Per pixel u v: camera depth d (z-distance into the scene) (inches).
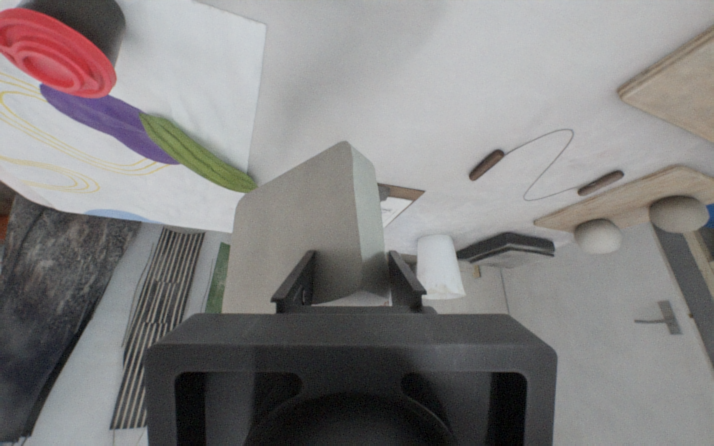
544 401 2.76
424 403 2.82
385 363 2.72
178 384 2.80
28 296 44.14
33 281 44.96
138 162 17.02
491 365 2.73
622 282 61.52
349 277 5.98
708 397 48.05
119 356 50.10
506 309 88.43
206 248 61.74
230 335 2.87
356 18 9.38
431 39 10.01
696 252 54.73
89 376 47.82
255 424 2.85
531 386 2.75
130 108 13.04
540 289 78.03
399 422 2.48
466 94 12.23
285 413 2.72
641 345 57.19
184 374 2.90
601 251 22.60
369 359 2.72
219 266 59.48
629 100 11.67
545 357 2.73
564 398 68.46
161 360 2.71
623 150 15.72
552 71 11.16
